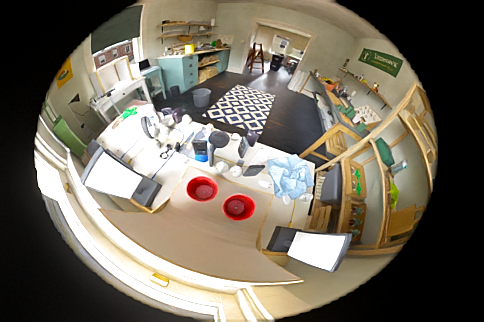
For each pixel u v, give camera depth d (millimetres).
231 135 619
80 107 579
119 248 123
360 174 900
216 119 1735
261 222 425
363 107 982
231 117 1803
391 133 562
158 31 819
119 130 570
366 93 978
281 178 548
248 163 581
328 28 802
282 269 140
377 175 661
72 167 188
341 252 111
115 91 823
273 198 497
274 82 3043
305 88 2811
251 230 400
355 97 1277
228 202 450
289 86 2952
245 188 504
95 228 119
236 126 1714
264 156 607
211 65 2639
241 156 560
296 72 2476
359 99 1172
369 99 929
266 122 1865
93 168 149
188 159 546
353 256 249
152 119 622
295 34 3359
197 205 433
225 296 88
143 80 1087
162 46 1229
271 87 2751
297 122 2021
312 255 178
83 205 144
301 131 1894
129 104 1405
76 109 518
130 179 295
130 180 296
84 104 630
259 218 435
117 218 127
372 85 794
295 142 1719
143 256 141
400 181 337
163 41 1135
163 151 547
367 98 972
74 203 109
